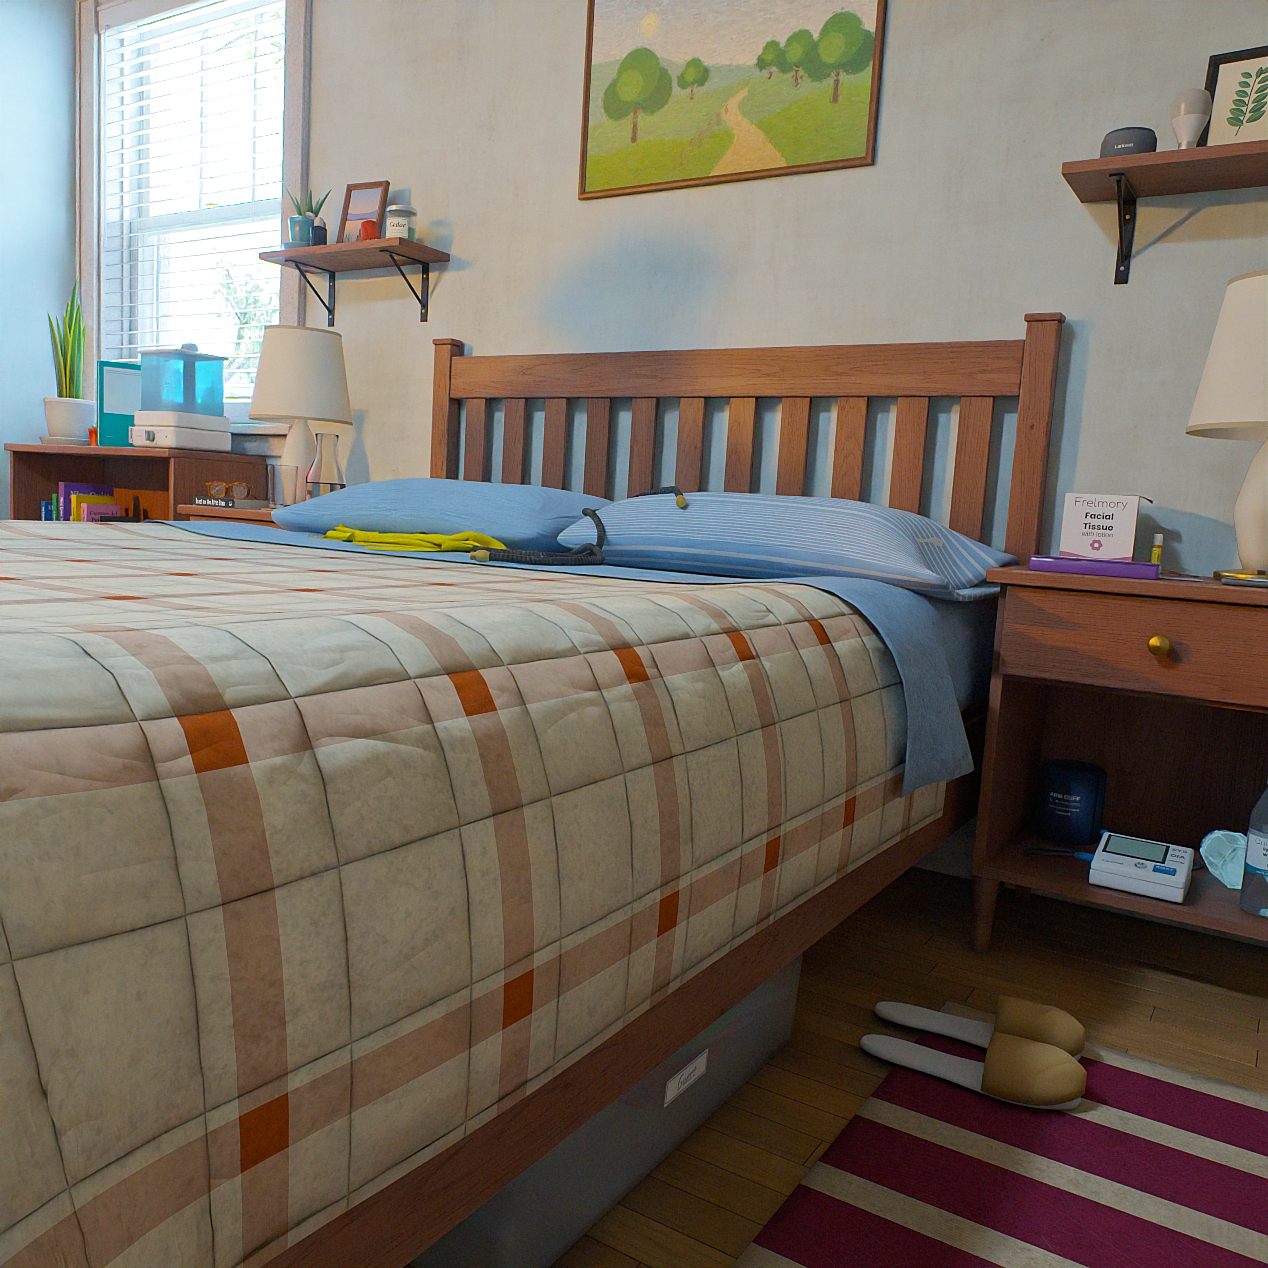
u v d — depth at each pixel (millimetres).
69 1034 441
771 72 2208
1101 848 1681
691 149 2316
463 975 645
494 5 2578
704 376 2289
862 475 2136
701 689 918
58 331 3279
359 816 588
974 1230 1050
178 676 542
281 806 552
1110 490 1928
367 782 597
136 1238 462
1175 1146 1215
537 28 2516
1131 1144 1214
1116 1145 1210
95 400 3527
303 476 2787
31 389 3454
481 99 2618
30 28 3329
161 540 1730
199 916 507
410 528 2109
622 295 2443
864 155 2117
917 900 1971
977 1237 1040
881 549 1605
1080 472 1953
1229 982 1686
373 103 2806
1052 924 1890
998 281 2006
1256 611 1476
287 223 2981
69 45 3434
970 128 2014
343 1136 582
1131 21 1860
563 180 2507
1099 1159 1181
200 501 2690
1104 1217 1082
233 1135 522
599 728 785
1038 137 1952
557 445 2514
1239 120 1712
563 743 746
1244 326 1594
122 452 2938
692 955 902
